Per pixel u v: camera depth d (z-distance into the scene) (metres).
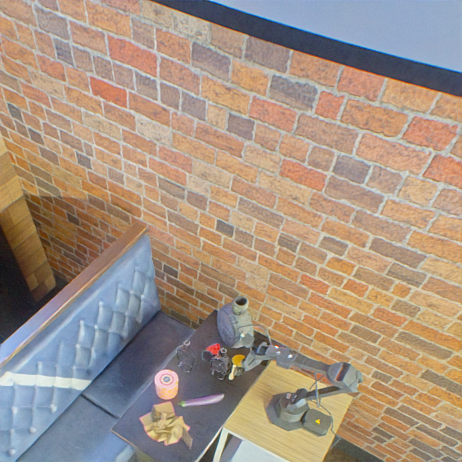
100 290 1.952
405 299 1.731
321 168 1.540
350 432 2.653
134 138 1.941
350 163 1.473
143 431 1.812
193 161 1.837
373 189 1.491
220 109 1.604
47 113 2.165
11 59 2.057
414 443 2.377
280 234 1.844
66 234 2.897
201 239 2.149
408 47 1.139
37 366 1.863
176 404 1.874
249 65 1.443
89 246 2.834
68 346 1.962
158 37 1.559
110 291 2.011
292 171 1.609
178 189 2.000
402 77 1.180
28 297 3.431
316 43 1.234
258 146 1.618
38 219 2.975
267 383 1.988
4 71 2.141
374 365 2.099
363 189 1.510
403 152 1.364
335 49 1.219
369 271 1.728
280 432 1.867
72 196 2.539
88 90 1.908
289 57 1.361
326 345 2.187
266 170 1.667
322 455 1.814
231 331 1.863
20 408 1.904
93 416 2.187
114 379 2.298
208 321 2.095
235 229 1.970
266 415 1.908
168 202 2.099
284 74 1.401
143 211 2.256
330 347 2.181
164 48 1.573
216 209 1.951
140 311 2.344
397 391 2.145
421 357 1.902
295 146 1.538
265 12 1.262
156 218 2.235
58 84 1.989
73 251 3.011
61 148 2.288
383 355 2.017
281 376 2.005
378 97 1.302
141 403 1.878
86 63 1.817
